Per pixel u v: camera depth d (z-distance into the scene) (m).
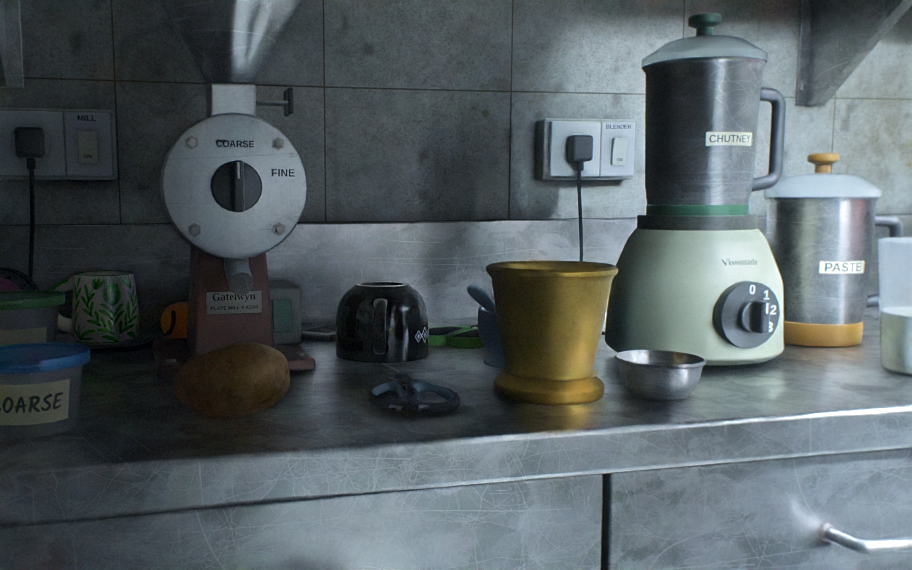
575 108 1.450
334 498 0.711
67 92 1.258
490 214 1.435
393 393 0.877
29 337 0.876
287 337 1.058
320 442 0.703
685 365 0.825
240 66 0.915
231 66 0.913
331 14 1.336
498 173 1.430
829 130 1.572
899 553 0.857
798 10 1.530
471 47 1.395
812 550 0.832
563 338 0.818
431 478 0.712
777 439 0.789
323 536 0.712
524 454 0.730
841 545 0.809
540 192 1.452
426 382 0.879
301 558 0.710
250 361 0.741
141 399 0.858
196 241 0.926
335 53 1.344
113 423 0.769
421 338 1.052
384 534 0.725
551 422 0.763
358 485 0.697
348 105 1.358
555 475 0.740
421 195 1.402
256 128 0.928
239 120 0.923
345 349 1.051
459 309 1.408
